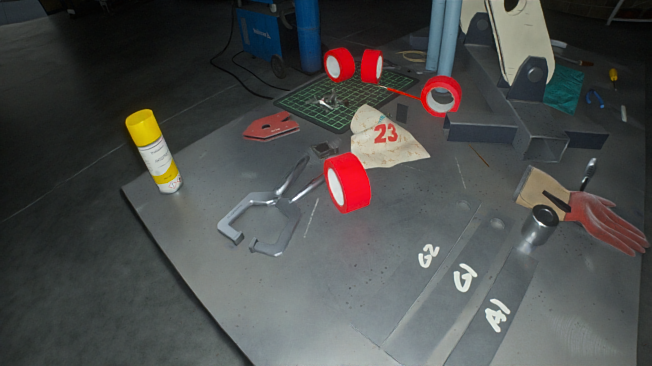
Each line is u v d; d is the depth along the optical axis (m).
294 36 2.785
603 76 1.087
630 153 0.710
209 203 0.688
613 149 0.728
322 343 0.453
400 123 0.863
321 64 2.798
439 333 0.439
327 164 0.617
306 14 2.416
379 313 0.473
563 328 0.415
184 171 0.779
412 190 0.673
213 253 0.589
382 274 0.532
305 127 0.879
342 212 0.622
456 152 0.756
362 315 0.473
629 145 0.736
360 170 0.573
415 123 0.859
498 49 0.743
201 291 0.529
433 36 1.004
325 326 0.473
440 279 0.514
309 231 0.613
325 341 0.455
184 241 0.614
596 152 0.723
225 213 0.663
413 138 0.804
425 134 0.818
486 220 0.586
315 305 0.500
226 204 0.682
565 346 0.394
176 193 0.720
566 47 1.350
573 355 0.382
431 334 0.439
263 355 0.443
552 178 0.633
